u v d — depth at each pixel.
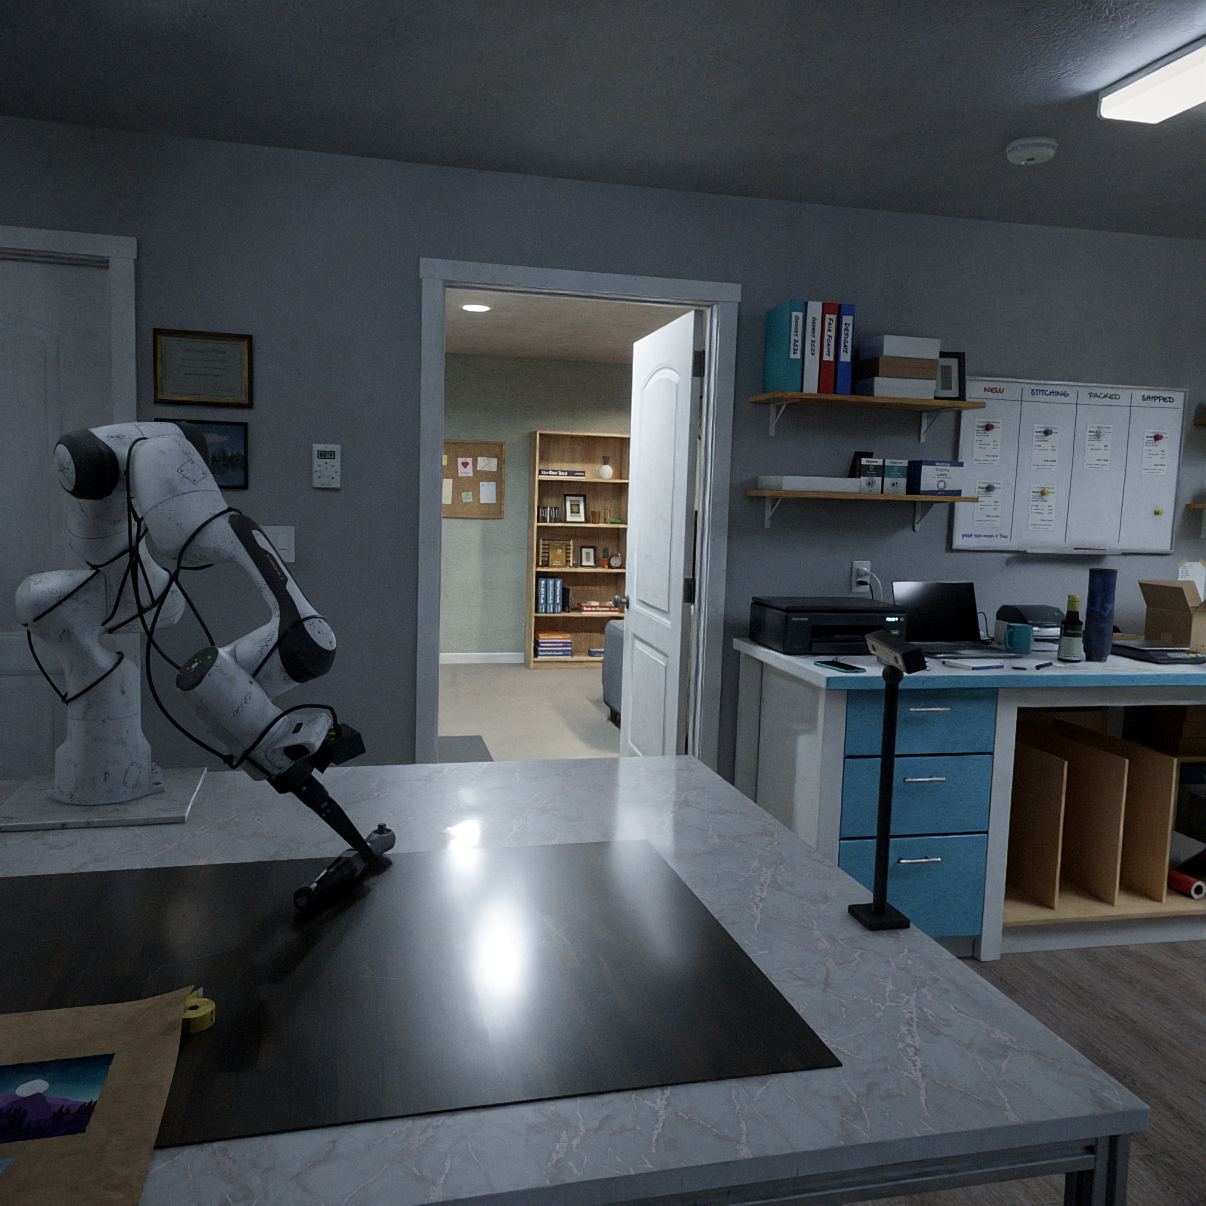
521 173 3.341
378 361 3.306
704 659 3.651
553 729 6.079
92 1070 0.995
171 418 3.184
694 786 2.013
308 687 3.361
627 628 4.599
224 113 2.899
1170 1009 2.966
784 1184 0.922
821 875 1.565
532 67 2.502
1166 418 3.973
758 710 3.655
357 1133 0.916
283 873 1.498
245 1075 0.994
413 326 3.319
